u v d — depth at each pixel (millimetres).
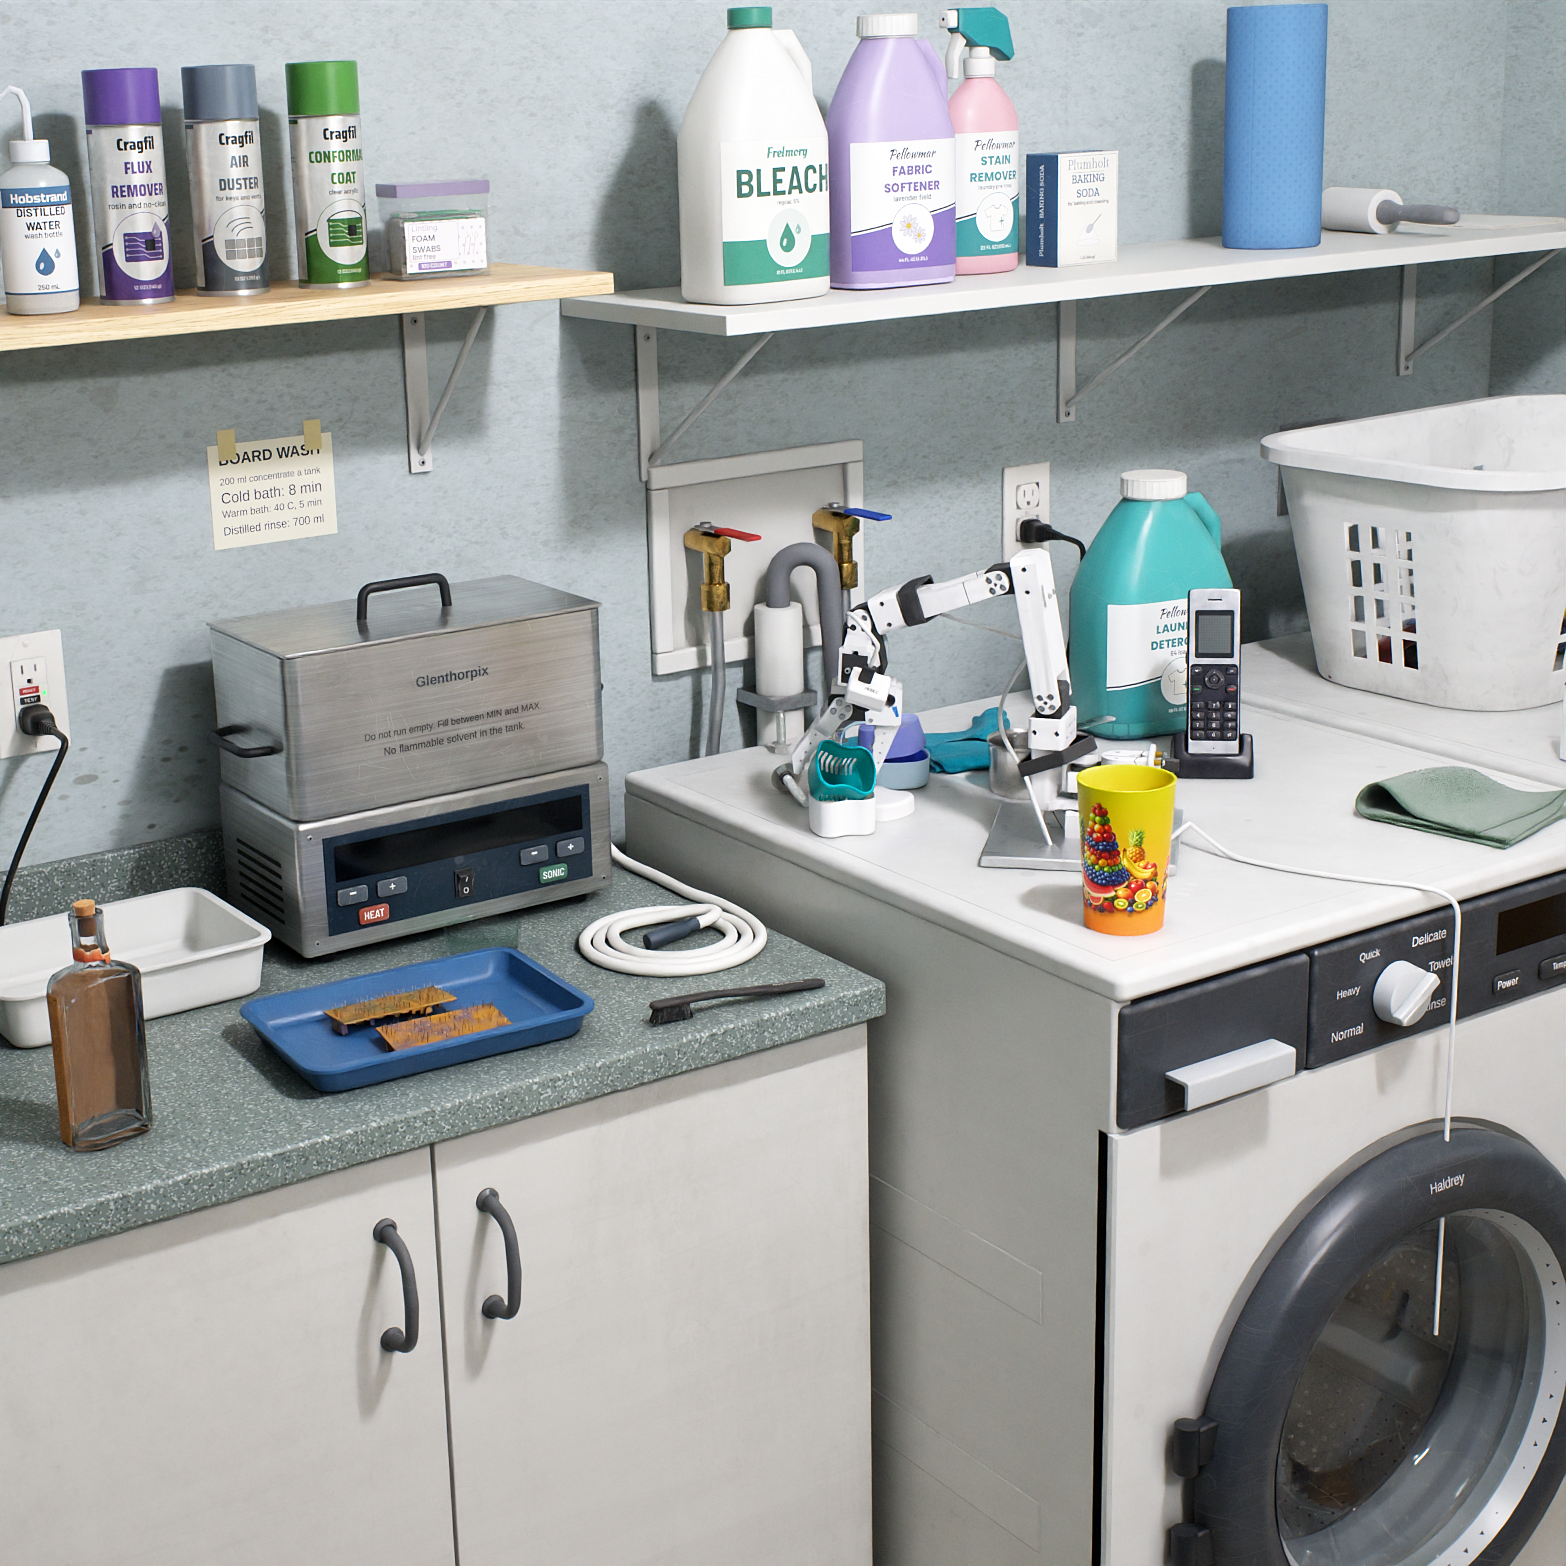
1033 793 2212
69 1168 1831
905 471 2769
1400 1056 2109
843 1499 2262
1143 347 2921
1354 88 3023
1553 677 2618
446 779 2251
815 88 2607
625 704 2630
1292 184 2704
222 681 2275
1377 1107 2106
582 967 2202
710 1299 2131
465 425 2464
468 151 2408
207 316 2065
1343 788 2369
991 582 2192
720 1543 2192
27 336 1987
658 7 2488
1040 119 2774
